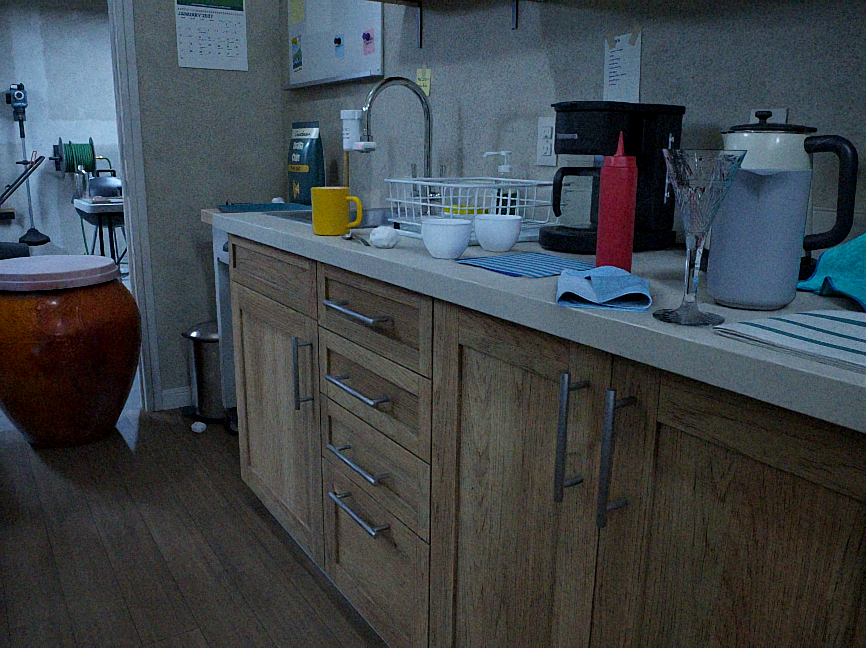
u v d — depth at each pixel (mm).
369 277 1330
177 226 2918
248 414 2072
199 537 2042
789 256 811
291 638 1624
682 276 1064
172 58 2773
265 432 1964
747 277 820
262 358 1909
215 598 1764
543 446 983
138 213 2813
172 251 2928
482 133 1930
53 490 2303
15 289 2397
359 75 2353
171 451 2619
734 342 694
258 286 1844
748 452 707
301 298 1614
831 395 590
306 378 1646
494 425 1072
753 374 650
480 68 1903
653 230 1323
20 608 1704
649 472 818
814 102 1178
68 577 1835
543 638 1034
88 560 1914
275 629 1654
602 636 916
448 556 1214
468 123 1976
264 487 2007
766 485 703
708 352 687
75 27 6586
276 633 1640
